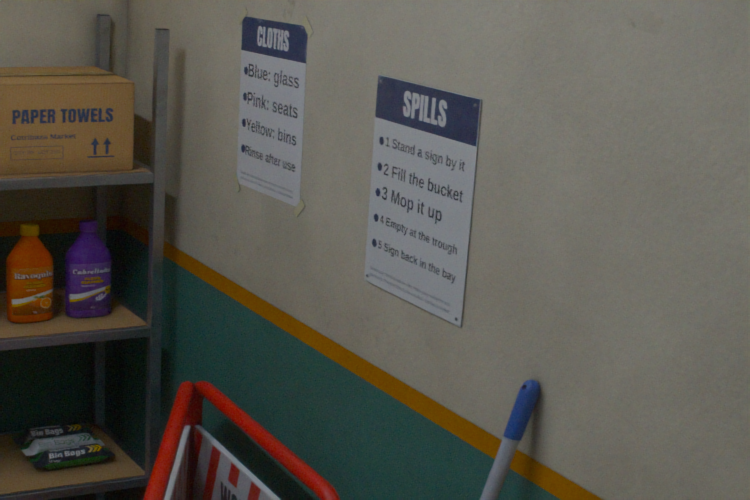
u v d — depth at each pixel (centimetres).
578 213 187.9
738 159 160.8
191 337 312.3
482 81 204.9
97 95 296.4
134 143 333.9
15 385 345.2
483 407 212.1
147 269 333.0
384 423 239.0
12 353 342.5
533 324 199.0
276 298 272.3
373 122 233.7
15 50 321.7
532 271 198.2
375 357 240.0
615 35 177.9
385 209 232.0
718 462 167.8
